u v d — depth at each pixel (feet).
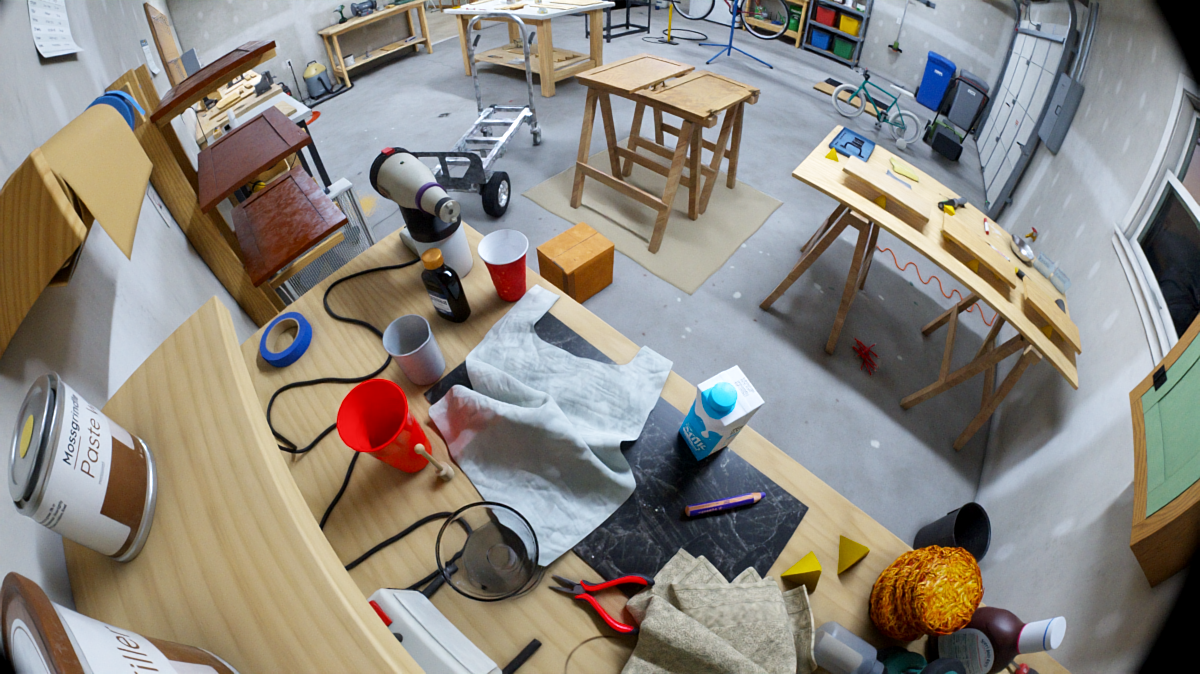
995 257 2.972
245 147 2.894
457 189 7.321
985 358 3.346
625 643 1.256
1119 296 1.775
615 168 7.680
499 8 9.650
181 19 7.108
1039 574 1.581
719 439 1.487
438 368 1.950
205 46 8.707
